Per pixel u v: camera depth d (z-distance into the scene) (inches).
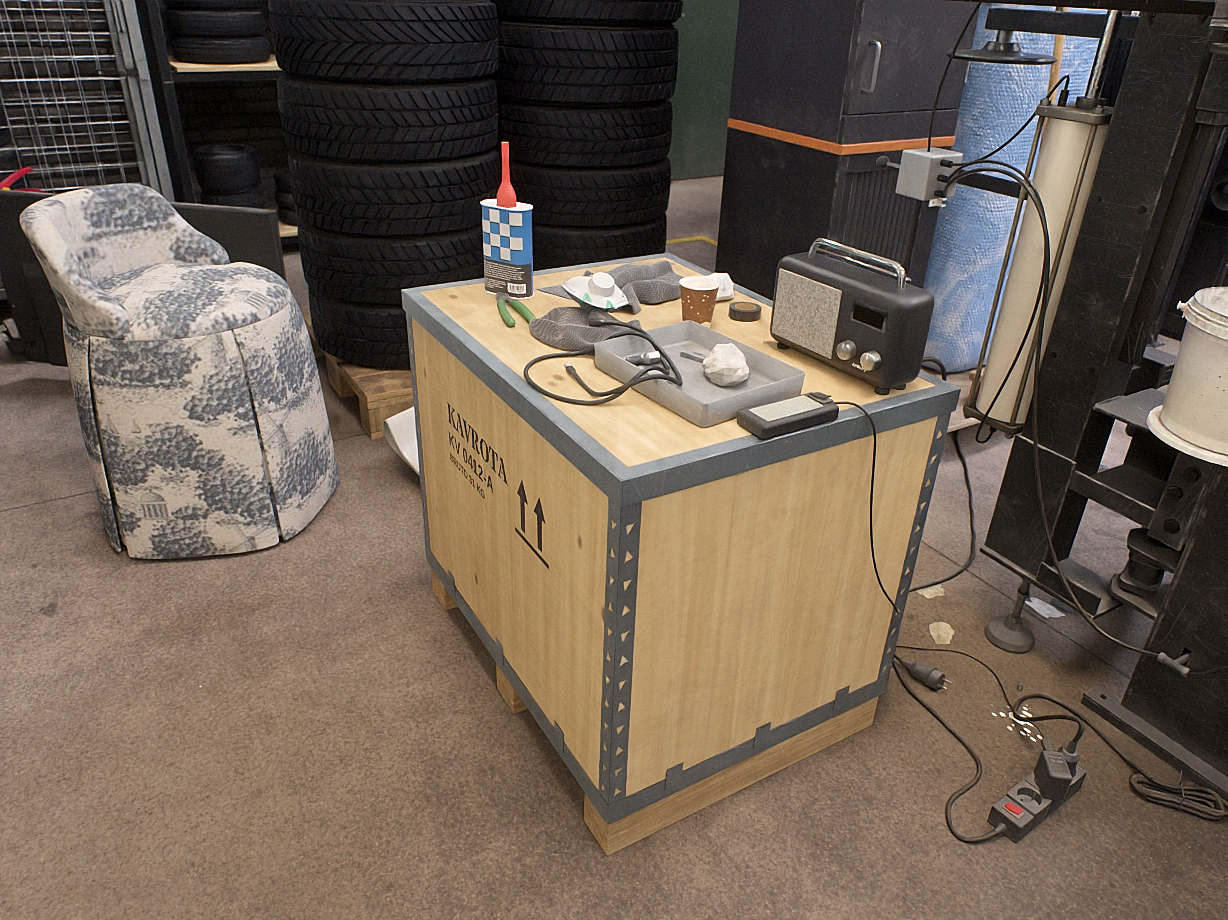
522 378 52.53
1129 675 72.73
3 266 108.42
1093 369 63.60
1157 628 64.32
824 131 90.76
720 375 51.67
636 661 49.07
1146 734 65.64
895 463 53.60
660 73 107.71
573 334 56.00
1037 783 60.06
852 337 52.11
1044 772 59.03
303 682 68.89
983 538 89.96
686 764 55.99
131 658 70.59
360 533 87.04
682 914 52.98
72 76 157.54
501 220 62.76
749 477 47.31
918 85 90.92
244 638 73.10
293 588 79.10
